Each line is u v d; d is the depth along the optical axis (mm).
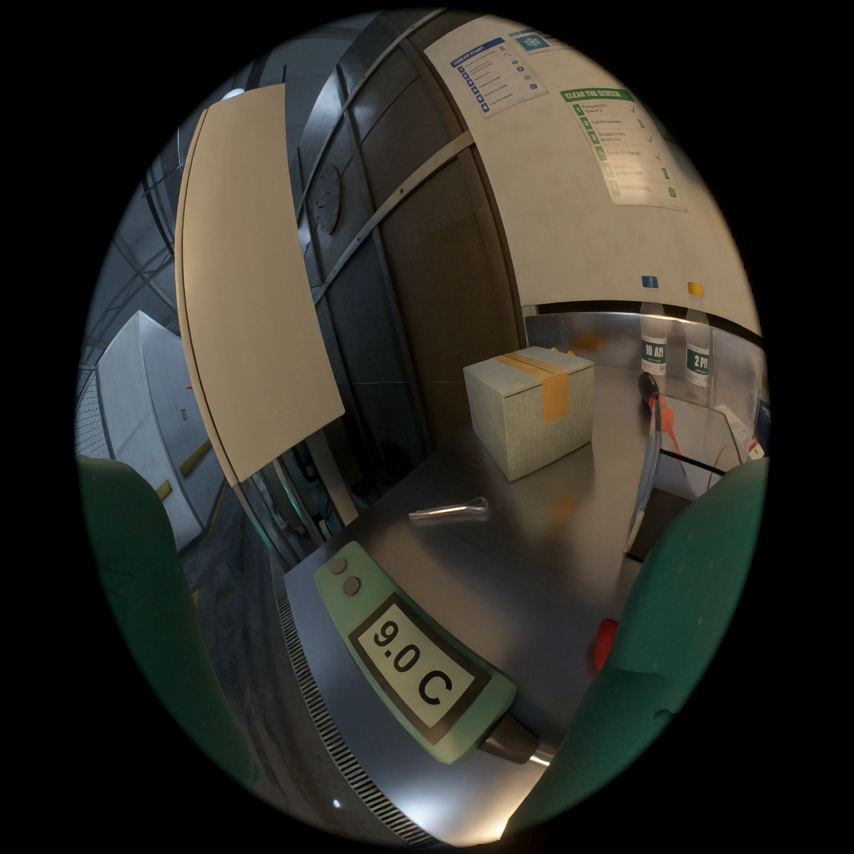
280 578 1250
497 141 287
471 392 270
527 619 100
